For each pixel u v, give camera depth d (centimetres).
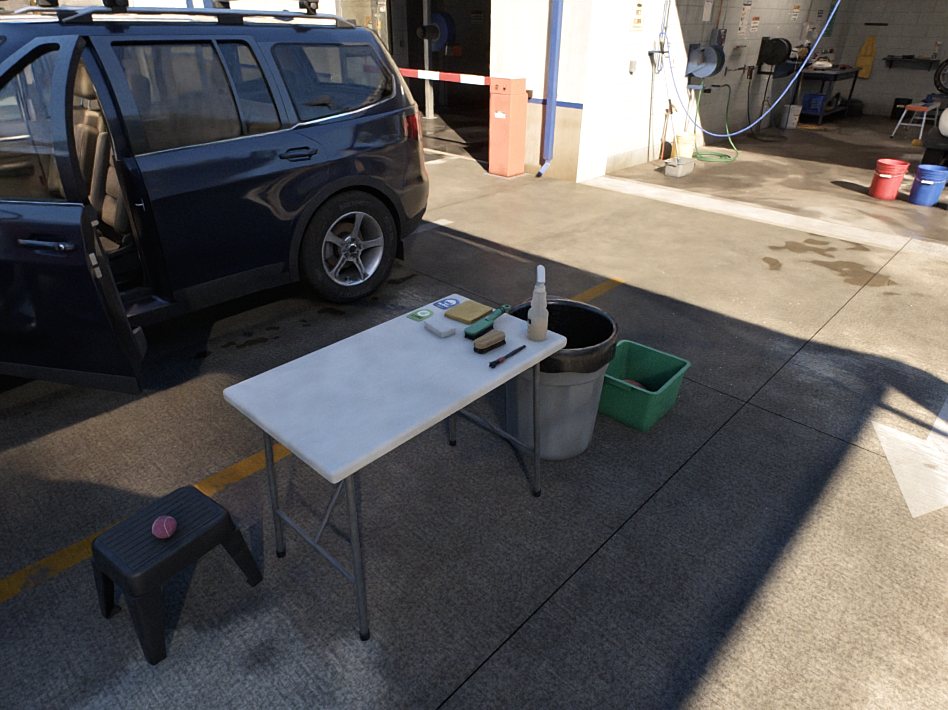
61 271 211.9
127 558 173.5
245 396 175.8
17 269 217.3
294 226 351.3
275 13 336.6
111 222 325.9
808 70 1072.7
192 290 324.4
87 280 210.9
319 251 371.1
